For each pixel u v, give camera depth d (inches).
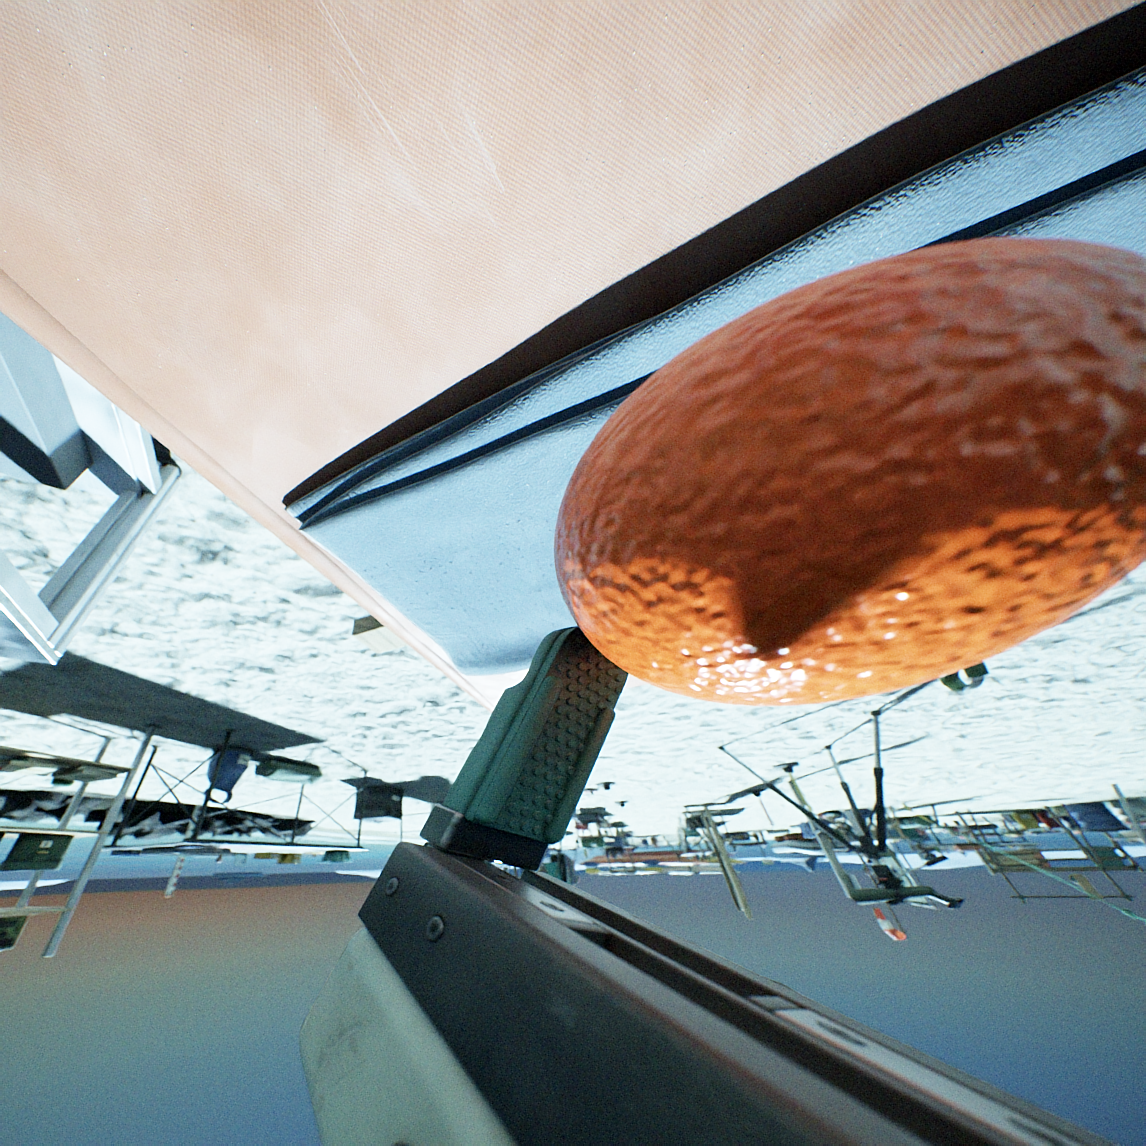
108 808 196.15
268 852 99.47
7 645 17.60
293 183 6.74
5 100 5.92
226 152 6.42
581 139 6.46
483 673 21.34
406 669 57.97
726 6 5.49
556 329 8.76
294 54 5.69
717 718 82.19
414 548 13.57
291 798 155.30
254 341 8.67
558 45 5.71
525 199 7.02
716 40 5.71
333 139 6.36
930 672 2.16
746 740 98.14
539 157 6.61
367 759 104.23
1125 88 5.83
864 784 164.78
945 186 6.65
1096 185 6.68
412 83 5.93
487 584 15.54
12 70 5.71
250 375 9.25
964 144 6.56
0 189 6.65
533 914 2.19
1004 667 63.38
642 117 6.28
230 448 10.75
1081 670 65.33
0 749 57.52
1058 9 5.53
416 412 10.22
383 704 69.95
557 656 3.90
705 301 7.93
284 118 6.16
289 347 8.81
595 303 8.37
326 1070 2.32
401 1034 2.07
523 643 19.48
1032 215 6.92
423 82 5.93
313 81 5.89
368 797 135.81
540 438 10.18
